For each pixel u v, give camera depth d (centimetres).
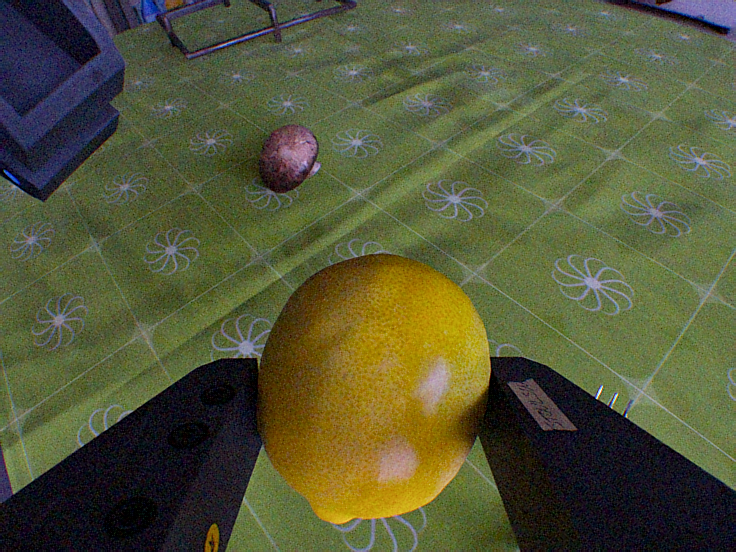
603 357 18.9
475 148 30.1
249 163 31.6
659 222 23.9
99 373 20.9
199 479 7.2
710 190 25.3
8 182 34.4
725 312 19.6
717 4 56.5
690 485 6.4
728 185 25.5
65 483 6.7
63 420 19.3
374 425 8.4
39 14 6.6
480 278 22.6
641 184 26.2
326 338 8.9
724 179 25.9
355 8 52.6
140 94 42.4
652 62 37.2
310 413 8.7
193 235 27.0
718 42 39.8
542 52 39.7
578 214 24.9
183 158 33.1
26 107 6.8
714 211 24.1
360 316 8.9
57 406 19.9
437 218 25.8
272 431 9.4
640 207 24.9
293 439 8.9
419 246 24.5
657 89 33.9
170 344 21.7
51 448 18.4
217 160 32.3
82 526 5.9
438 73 38.2
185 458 7.5
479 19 46.6
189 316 22.8
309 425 8.6
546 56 39.1
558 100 33.6
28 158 6.5
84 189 32.0
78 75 6.6
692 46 39.3
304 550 15.1
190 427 8.3
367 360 8.5
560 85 35.2
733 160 27.1
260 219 27.3
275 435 9.3
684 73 35.5
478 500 15.7
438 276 10.1
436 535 15.1
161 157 33.6
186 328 22.3
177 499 6.5
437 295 9.4
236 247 25.9
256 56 45.2
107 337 22.4
